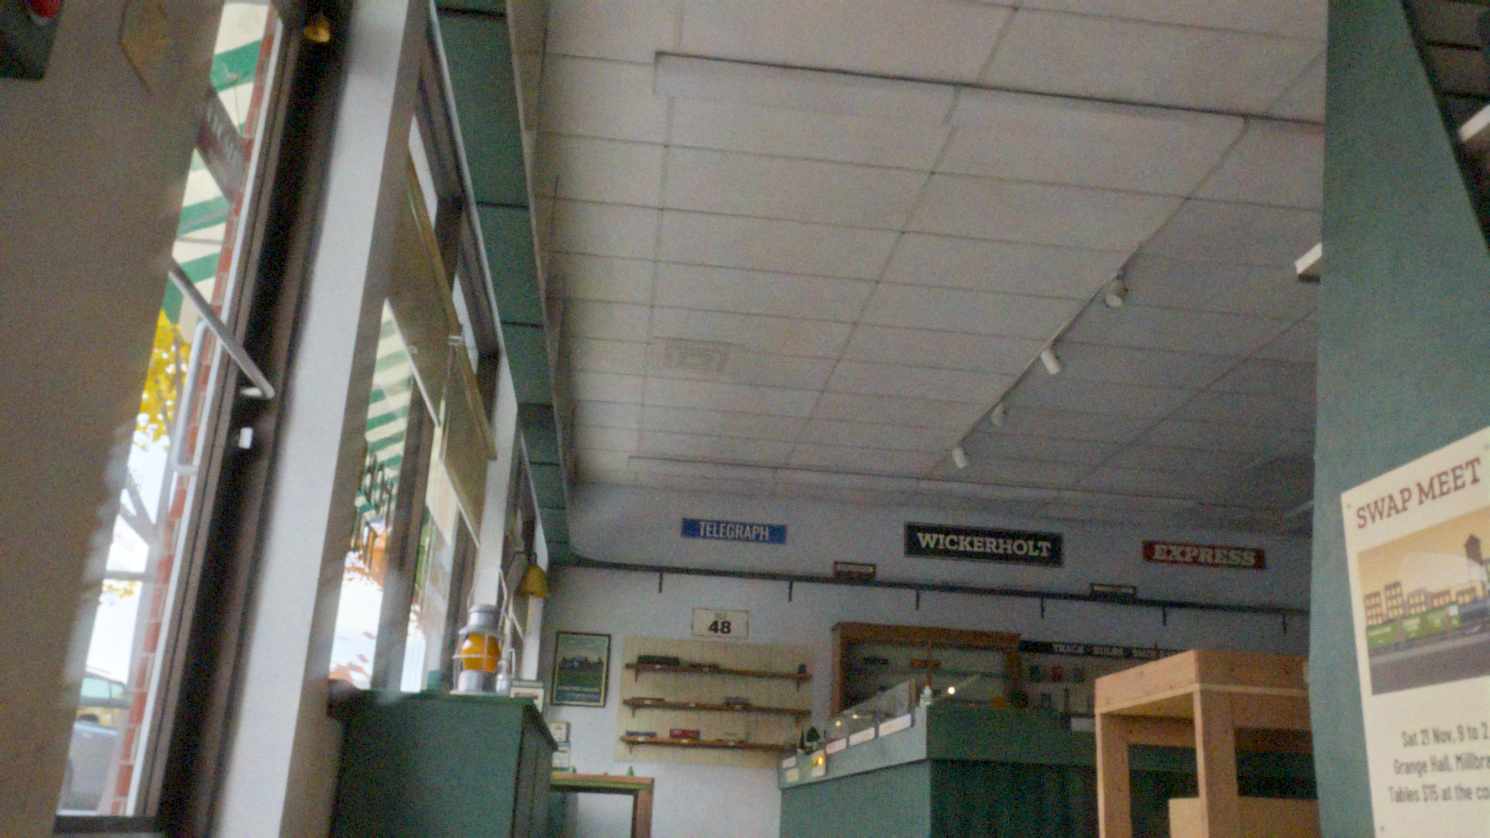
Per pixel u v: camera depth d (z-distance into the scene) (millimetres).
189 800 2491
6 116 1259
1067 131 5241
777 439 9754
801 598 11139
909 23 4722
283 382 2778
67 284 1421
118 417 1589
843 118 5366
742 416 9256
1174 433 9174
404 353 7857
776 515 11343
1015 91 5115
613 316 7558
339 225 2944
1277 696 3380
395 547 4743
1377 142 1640
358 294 2898
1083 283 6818
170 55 1664
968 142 5503
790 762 8629
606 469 10794
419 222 4078
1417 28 1592
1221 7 4550
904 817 5368
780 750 10708
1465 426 1421
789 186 5948
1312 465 9699
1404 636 1501
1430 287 1505
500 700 3105
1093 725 5109
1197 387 8252
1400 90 1598
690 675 10811
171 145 1692
